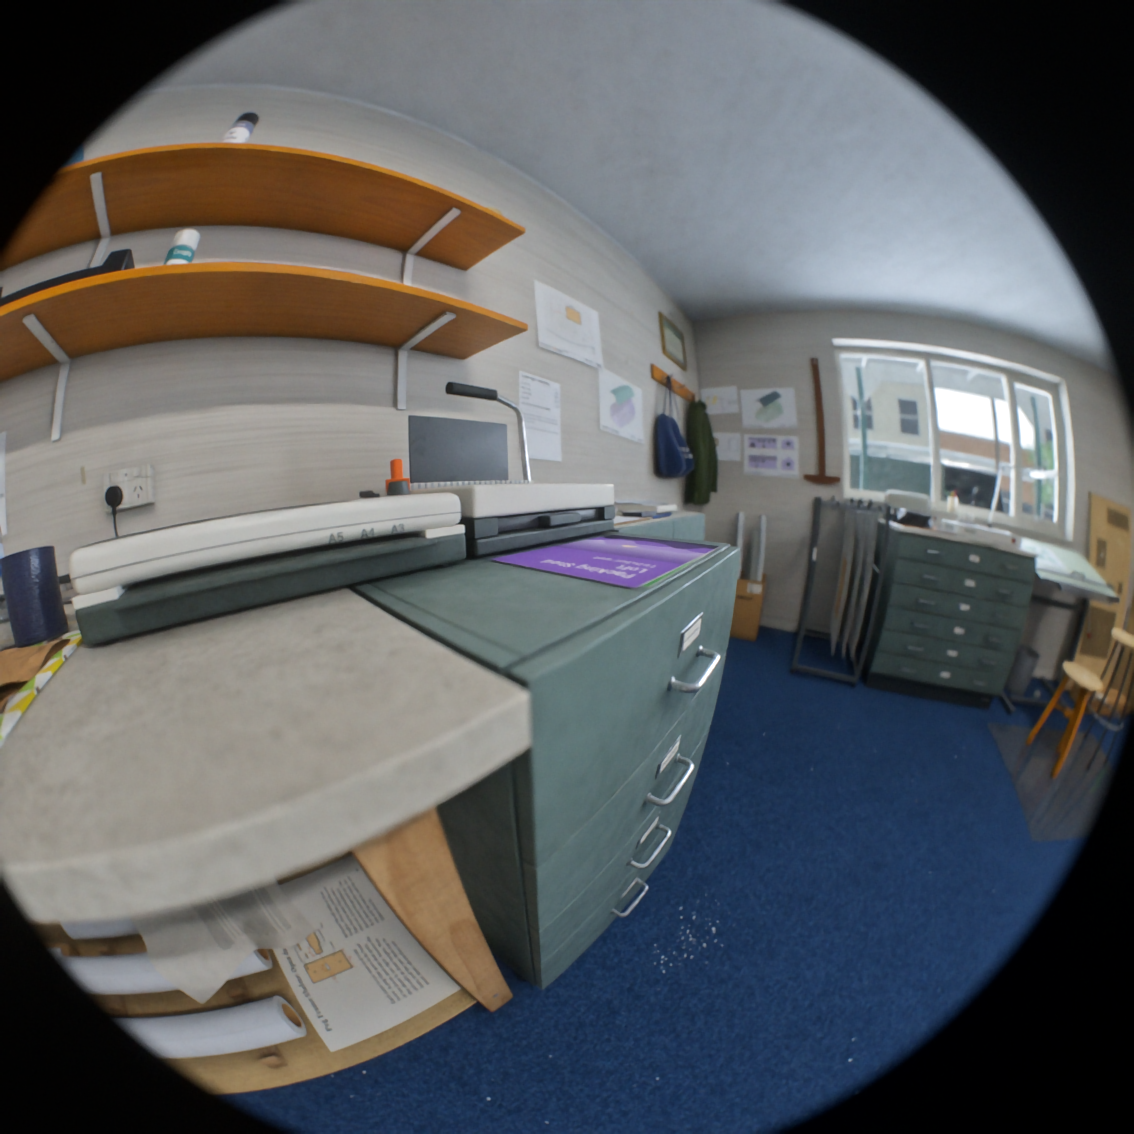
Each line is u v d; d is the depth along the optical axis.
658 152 0.640
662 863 0.724
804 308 1.549
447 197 0.479
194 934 0.173
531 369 1.082
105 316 0.159
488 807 0.237
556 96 0.411
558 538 0.577
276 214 0.366
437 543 0.408
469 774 0.139
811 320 1.558
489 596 0.310
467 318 0.632
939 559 0.934
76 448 0.238
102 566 0.144
